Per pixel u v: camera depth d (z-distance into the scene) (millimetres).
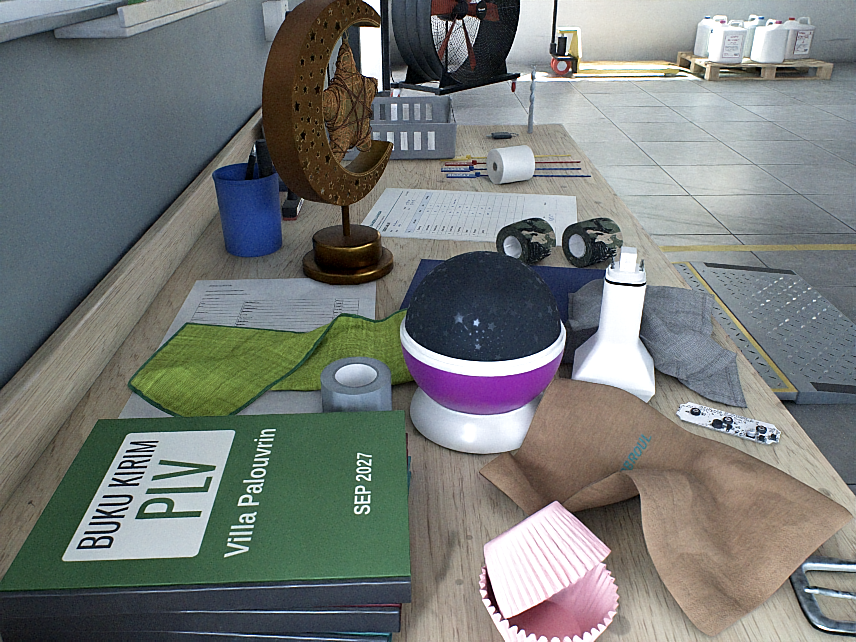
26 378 559
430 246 956
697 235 3493
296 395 643
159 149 922
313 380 645
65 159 676
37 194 625
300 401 635
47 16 611
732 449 542
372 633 404
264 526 432
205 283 855
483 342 523
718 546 473
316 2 738
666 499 465
